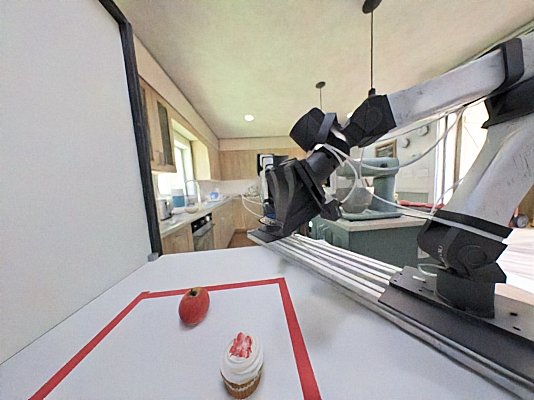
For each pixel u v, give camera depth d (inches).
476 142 76.66
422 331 10.11
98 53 18.81
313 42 52.01
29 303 11.83
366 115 9.50
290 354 9.81
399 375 8.42
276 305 13.89
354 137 9.76
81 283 15.33
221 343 10.79
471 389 7.69
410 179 93.40
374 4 40.94
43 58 13.67
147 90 50.34
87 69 17.37
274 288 16.21
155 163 51.78
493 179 8.77
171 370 9.35
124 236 20.62
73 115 15.67
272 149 149.64
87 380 9.12
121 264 19.88
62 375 9.46
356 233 31.29
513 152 8.42
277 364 9.31
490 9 45.11
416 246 32.63
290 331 11.34
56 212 13.80
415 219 31.87
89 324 13.14
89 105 17.31
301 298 14.55
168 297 15.88
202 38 48.17
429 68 68.28
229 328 11.91
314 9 42.14
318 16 43.98
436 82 8.92
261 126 121.78
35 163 12.70
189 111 82.08
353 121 9.57
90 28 18.04
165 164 55.67
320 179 10.22
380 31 49.66
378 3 41.04
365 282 13.97
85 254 15.86
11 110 11.62
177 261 23.98
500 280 8.64
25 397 8.52
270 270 19.71
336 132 11.40
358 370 8.76
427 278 13.64
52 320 13.04
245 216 142.20
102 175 18.22
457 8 44.26
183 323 12.63
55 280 13.41
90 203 16.69
